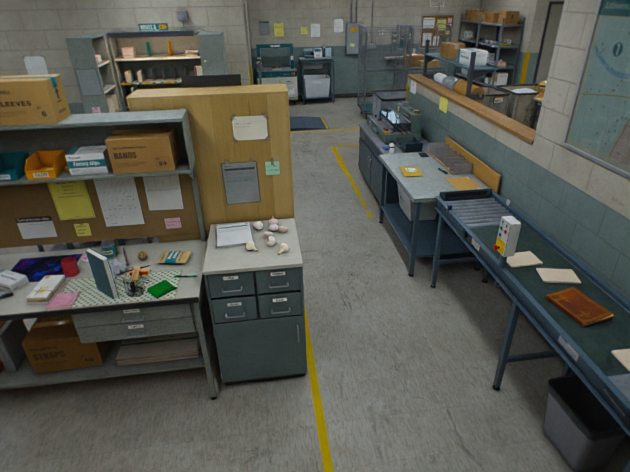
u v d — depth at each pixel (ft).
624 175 8.115
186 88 9.195
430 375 10.113
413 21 34.517
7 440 8.780
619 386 6.403
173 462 8.321
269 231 9.600
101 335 8.344
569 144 9.562
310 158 23.378
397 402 9.463
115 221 9.513
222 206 9.800
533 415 9.129
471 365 10.365
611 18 8.167
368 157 18.498
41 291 8.130
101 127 8.583
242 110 8.874
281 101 8.897
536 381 9.917
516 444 8.554
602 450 7.713
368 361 10.521
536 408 9.280
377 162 17.442
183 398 9.633
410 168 14.204
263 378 10.018
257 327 9.126
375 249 15.069
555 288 8.513
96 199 9.230
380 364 10.431
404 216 15.598
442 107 16.059
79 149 8.386
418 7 34.087
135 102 8.520
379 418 9.115
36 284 8.592
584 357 6.813
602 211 8.774
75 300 8.079
